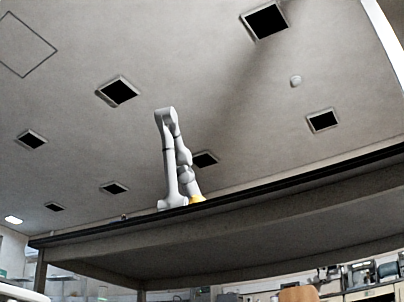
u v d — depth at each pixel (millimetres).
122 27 2731
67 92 3385
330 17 2604
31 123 3815
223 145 4192
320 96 3428
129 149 4275
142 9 2587
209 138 4071
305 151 4301
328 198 854
